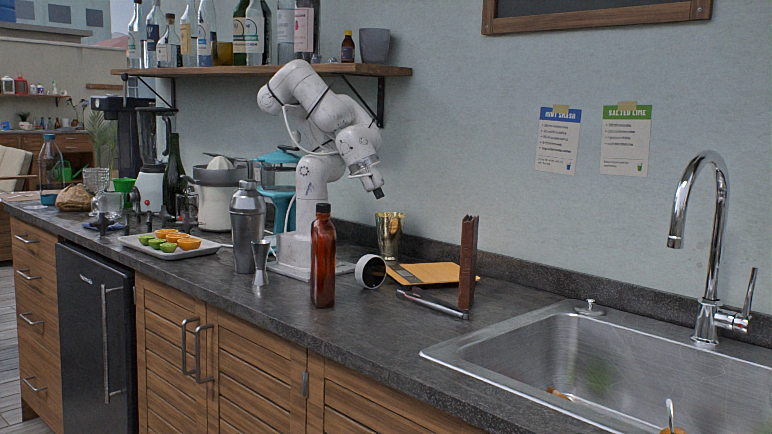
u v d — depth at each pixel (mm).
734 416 1161
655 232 1366
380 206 1948
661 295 1350
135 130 2611
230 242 1954
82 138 9171
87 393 2069
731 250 1266
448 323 1292
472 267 1375
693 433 1210
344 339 1186
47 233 2259
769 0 1183
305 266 1614
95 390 2017
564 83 1482
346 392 1186
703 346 1209
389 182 1912
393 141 1884
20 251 2496
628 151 1390
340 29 2000
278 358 1333
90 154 9393
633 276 1409
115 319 1856
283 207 1965
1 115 8899
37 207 2434
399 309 1369
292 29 1978
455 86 1704
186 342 1614
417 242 1826
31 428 2643
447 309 1339
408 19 1799
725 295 1281
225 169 2029
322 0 2047
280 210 1960
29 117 9136
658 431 1245
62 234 2097
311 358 1246
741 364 1150
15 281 2578
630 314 1377
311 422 1265
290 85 1586
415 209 1847
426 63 1767
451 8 1690
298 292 1467
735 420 1160
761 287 1235
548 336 1362
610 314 1377
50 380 2384
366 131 1567
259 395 1402
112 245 1866
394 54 1849
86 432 2107
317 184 1603
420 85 1790
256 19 2036
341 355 1148
